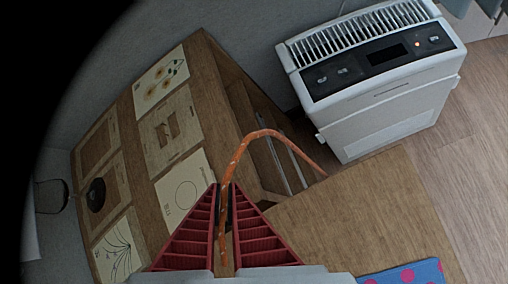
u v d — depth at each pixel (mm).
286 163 833
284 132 1018
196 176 412
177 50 399
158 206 431
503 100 1064
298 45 550
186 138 415
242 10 435
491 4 510
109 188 429
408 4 533
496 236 1121
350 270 386
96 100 385
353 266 385
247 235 121
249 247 113
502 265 1132
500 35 1028
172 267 96
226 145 420
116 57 328
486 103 1068
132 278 74
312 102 546
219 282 71
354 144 895
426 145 1093
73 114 356
